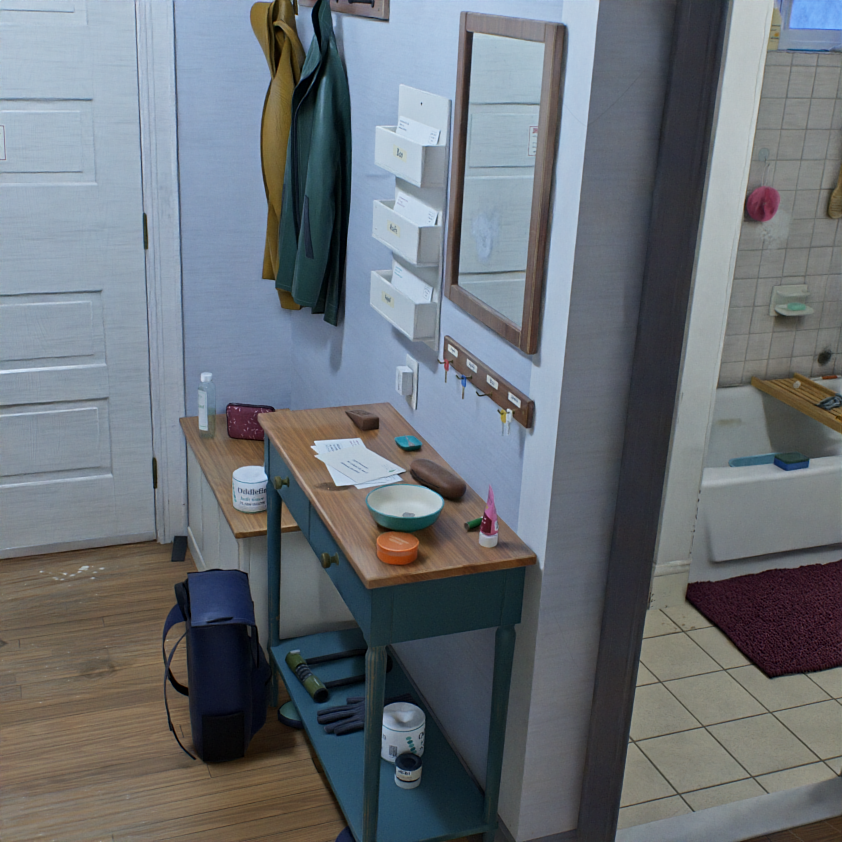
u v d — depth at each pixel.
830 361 4.527
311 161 2.916
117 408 3.566
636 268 1.946
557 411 1.998
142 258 3.429
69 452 3.566
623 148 1.856
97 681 3.037
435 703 2.713
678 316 1.995
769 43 3.966
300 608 3.055
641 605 2.202
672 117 1.846
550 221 1.961
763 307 4.314
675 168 1.888
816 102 4.074
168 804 2.609
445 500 2.309
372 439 2.590
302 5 3.179
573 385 1.985
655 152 1.880
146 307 3.486
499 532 2.188
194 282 3.510
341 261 3.092
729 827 2.621
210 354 3.610
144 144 3.310
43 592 3.446
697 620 3.479
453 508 2.276
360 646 2.922
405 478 2.399
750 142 3.069
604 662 2.215
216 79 3.321
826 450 4.519
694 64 1.832
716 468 3.628
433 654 2.697
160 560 3.664
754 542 3.675
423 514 2.217
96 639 3.223
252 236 3.523
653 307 1.970
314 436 2.589
